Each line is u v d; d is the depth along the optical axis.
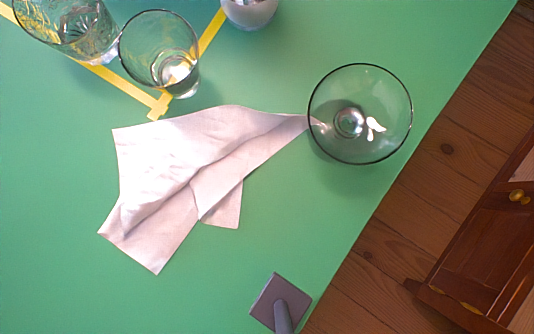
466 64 0.485
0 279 0.464
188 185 0.471
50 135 0.476
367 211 0.471
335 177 0.474
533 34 1.221
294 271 0.465
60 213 0.469
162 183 0.451
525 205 0.876
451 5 0.490
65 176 0.473
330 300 1.160
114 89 0.481
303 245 0.468
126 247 0.464
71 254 0.466
